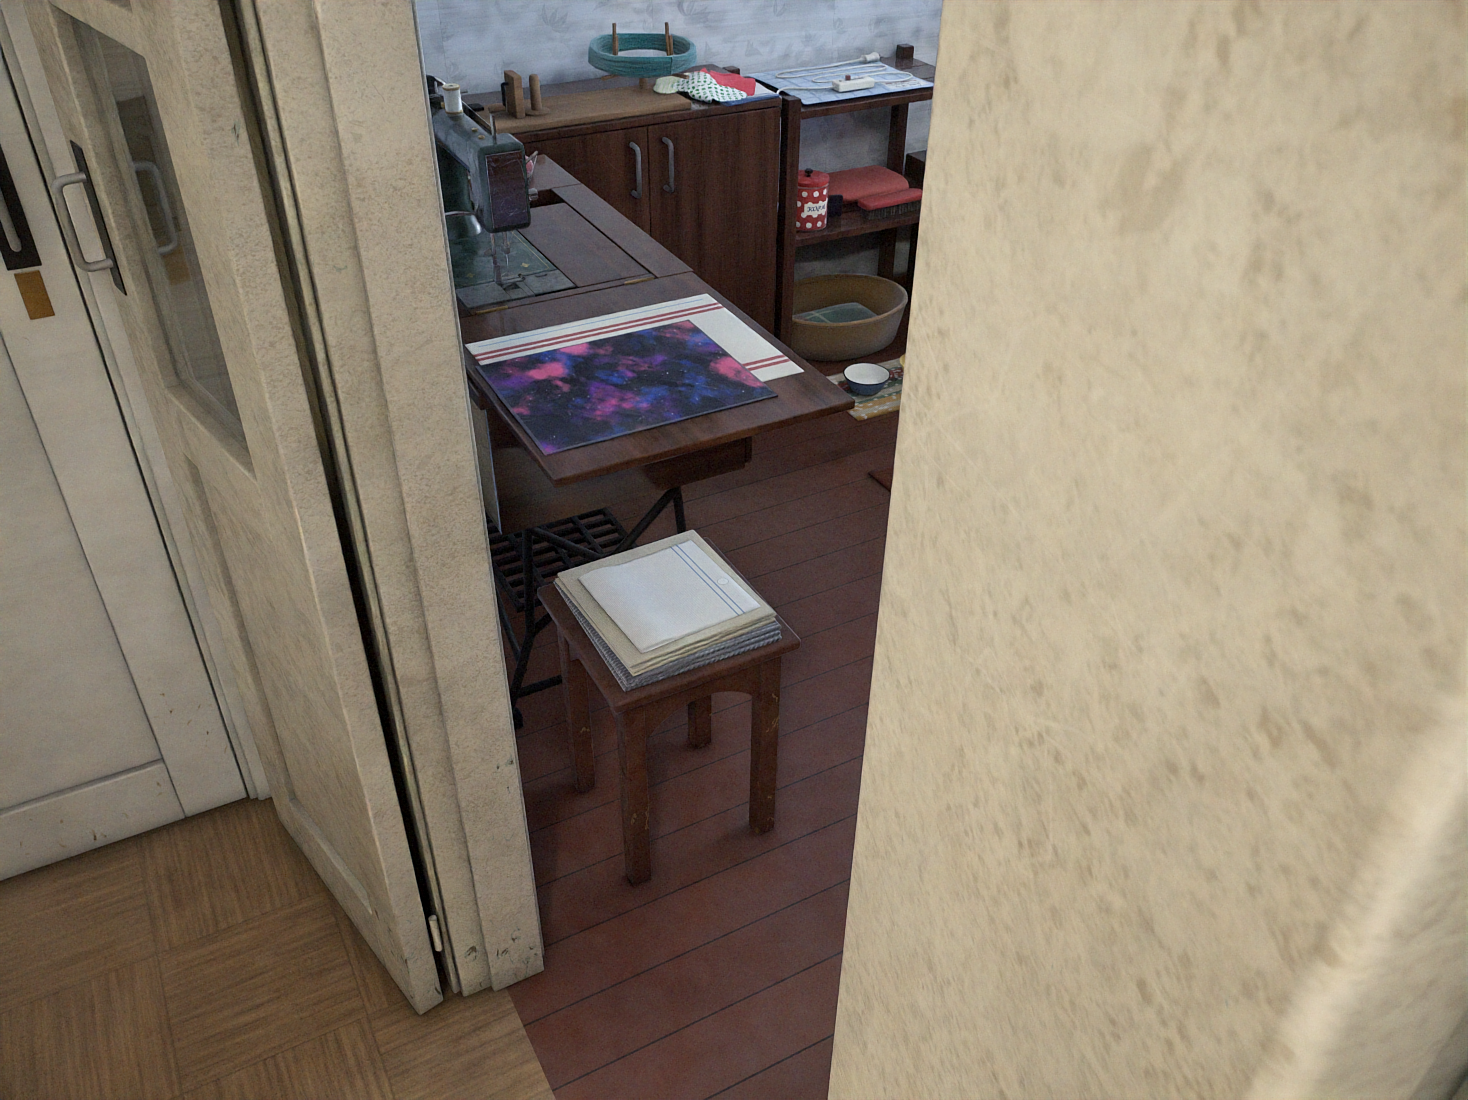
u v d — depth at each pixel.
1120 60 0.110
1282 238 0.094
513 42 2.818
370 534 1.258
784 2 3.095
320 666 1.360
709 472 1.949
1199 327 0.105
